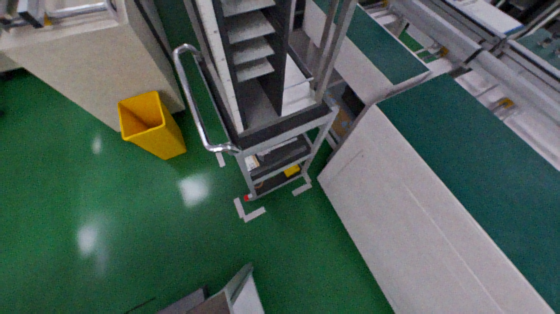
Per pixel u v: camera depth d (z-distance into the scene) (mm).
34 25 748
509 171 499
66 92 1008
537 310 389
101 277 1069
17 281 1040
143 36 1080
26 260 1083
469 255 480
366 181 769
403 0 901
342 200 1050
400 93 601
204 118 1581
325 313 1058
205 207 1269
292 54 760
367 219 879
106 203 1243
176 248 1154
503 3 1548
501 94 791
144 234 1177
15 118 1477
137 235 1172
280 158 915
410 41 2226
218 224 1227
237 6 330
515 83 676
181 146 1344
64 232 1156
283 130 605
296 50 1174
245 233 1213
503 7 1614
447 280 578
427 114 569
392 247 780
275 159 911
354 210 964
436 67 948
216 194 1311
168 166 1379
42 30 834
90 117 1521
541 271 397
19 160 1334
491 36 804
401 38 2242
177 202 1272
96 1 950
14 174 1290
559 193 479
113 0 938
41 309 995
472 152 519
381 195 715
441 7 918
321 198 1342
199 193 1307
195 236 1189
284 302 1068
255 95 630
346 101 1451
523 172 500
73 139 1428
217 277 1101
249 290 895
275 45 407
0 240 1118
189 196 1294
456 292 564
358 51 731
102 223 1190
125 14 918
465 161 505
